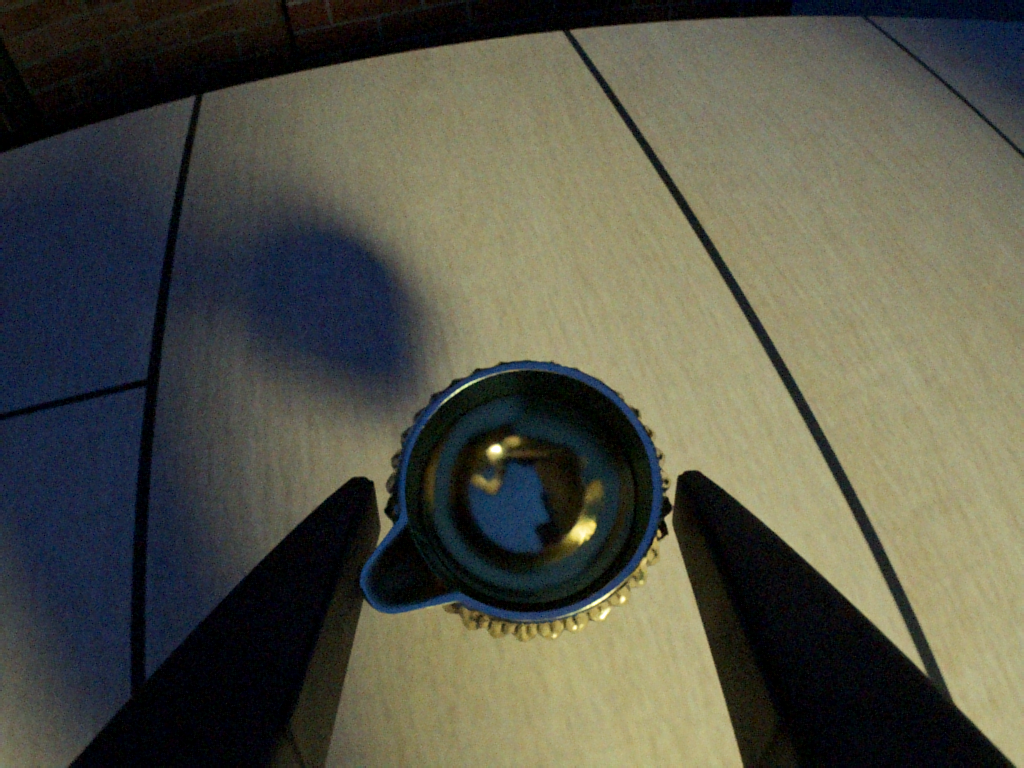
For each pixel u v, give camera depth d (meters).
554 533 0.173
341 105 0.372
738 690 0.107
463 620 0.148
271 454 0.236
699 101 0.364
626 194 0.314
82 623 0.199
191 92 1.580
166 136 0.367
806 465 0.226
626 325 0.266
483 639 0.196
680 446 0.233
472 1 1.512
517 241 0.296
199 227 0.313
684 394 0.246
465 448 0.173
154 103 1.567
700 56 0.397
